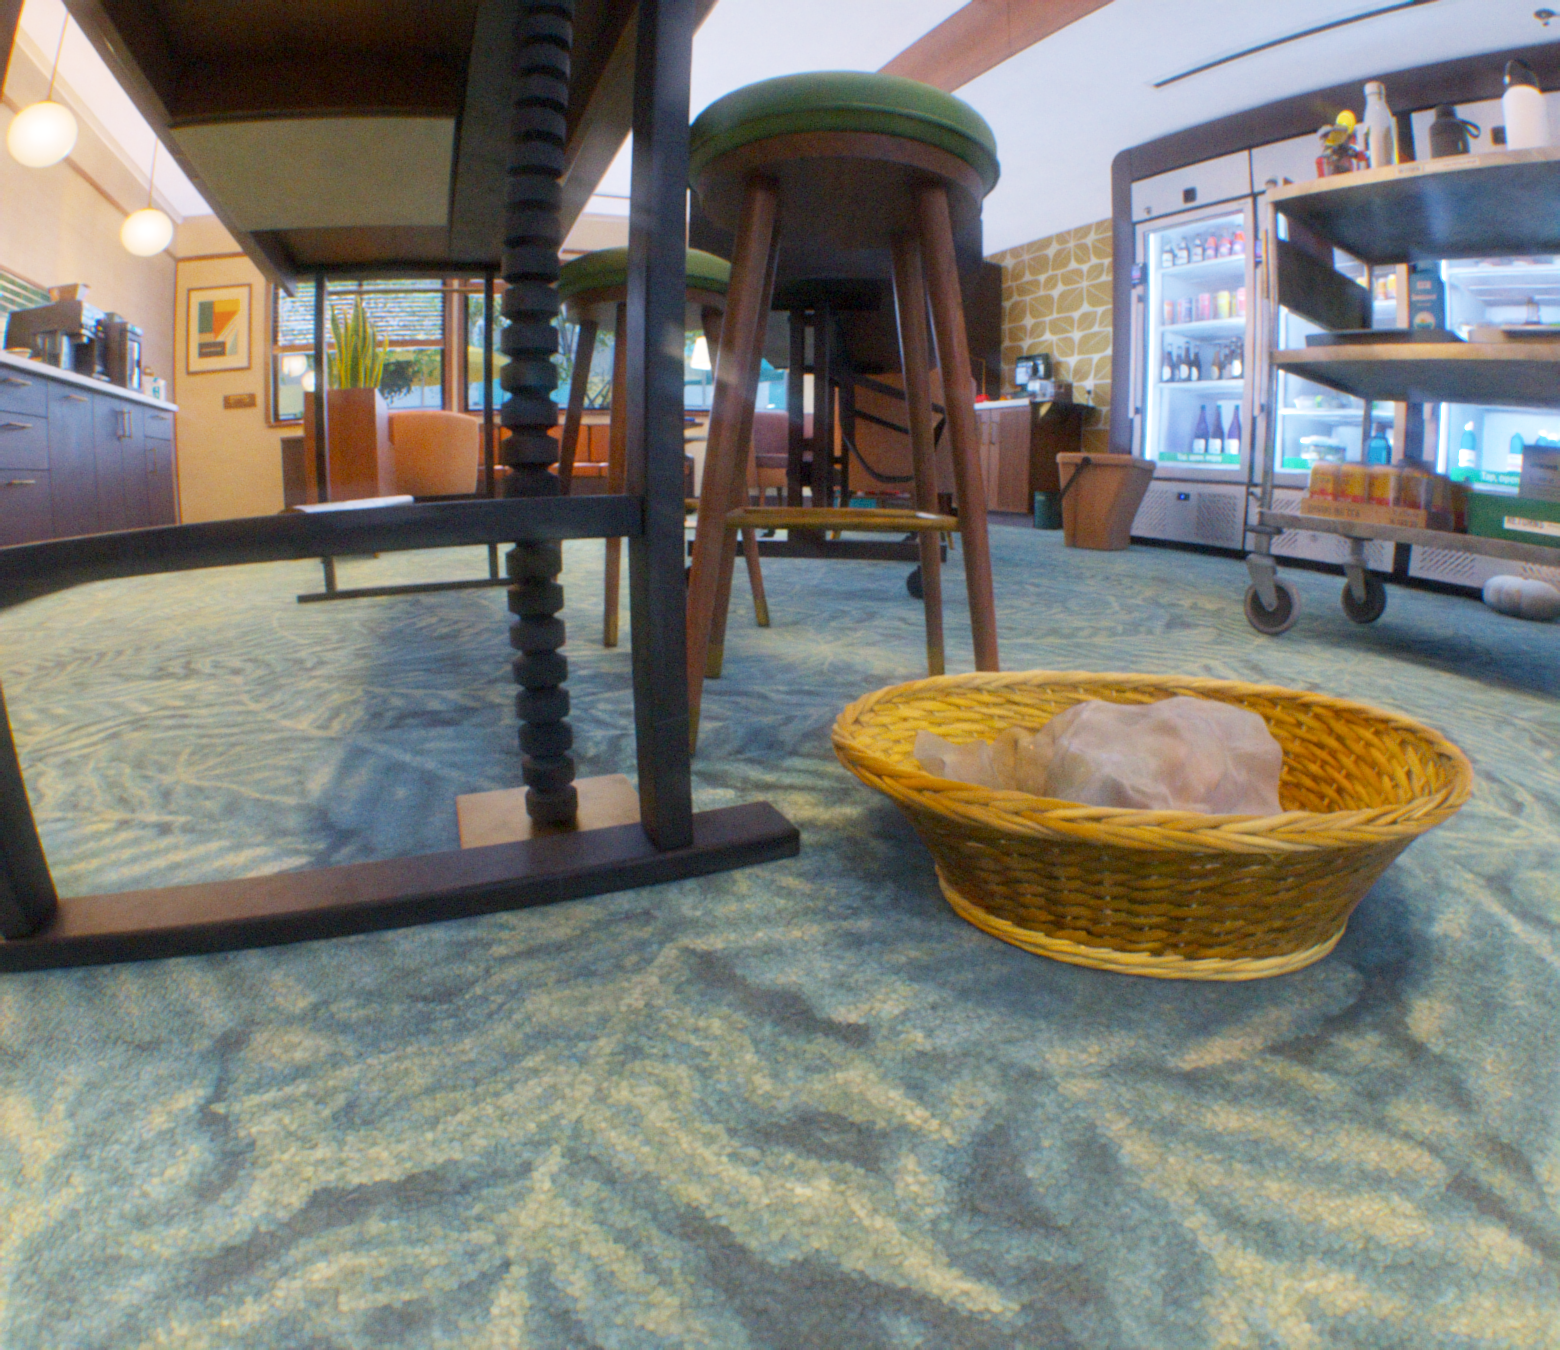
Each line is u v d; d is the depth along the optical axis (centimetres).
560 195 46.7
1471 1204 20.5
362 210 106.5
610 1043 34.2
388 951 39.9
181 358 477.6
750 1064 33.3
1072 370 528.1
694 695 72.1
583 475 600.5
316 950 39.0
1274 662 118.2
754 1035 35.3
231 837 51.5
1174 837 33.1
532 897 45.6
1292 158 264.9
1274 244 125.0
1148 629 144.8
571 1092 30.8
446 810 59.3
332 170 88.6
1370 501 126.2
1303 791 51.1
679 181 39.5
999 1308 20.7
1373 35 195.1
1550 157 71.9
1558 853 47.6
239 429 515.4
